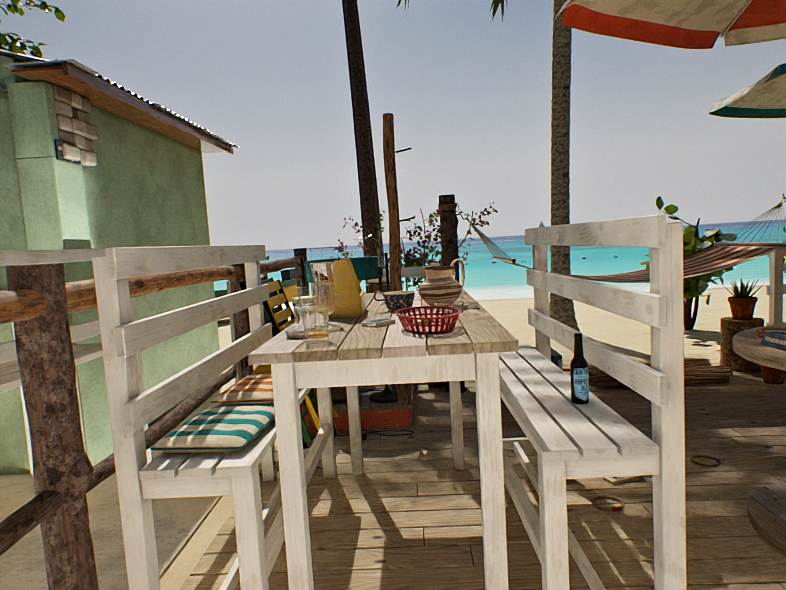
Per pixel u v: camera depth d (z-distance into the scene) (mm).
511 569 1957
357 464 2836
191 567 2100
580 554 1769
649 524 2201
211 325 5090
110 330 1450
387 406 3519
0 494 2868
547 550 1480
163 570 2083
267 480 2819
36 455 1408
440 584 1896
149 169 4049
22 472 3124
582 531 2178
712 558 1959
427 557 2061
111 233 3492
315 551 2147
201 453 1544
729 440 3001
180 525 2420
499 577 1437
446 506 2446
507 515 2335
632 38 2612
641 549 2034
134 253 1487
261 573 1507
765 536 2031
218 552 2184
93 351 2706
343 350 1350
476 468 2833
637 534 2134
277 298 3138
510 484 1983
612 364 1693
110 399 1469
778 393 3761
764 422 3238
